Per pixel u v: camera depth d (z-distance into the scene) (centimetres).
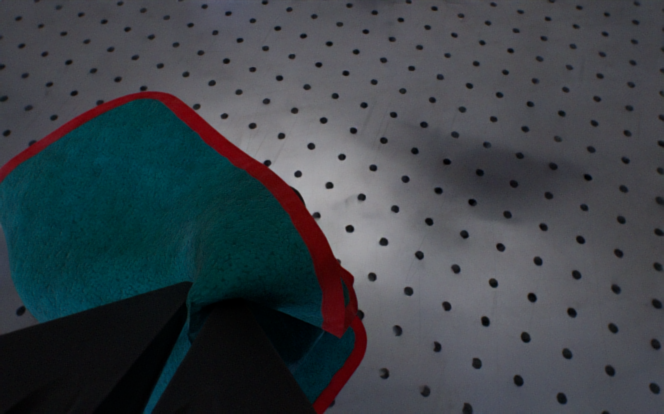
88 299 11.0
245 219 9.8
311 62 27.2
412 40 28.1
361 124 25.0
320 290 9.6
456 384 18.7
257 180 11.7
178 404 5.4
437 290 20.6
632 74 26.8
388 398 18.4
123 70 26.9
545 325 19.8
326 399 18.2
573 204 22.7
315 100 25.8
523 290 20.6
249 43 28.0
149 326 7.2
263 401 5.9
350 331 19.5
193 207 11.8
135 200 13.0
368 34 28.4
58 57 27.4
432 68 27.0
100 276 11.2
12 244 12.2
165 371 10.5
